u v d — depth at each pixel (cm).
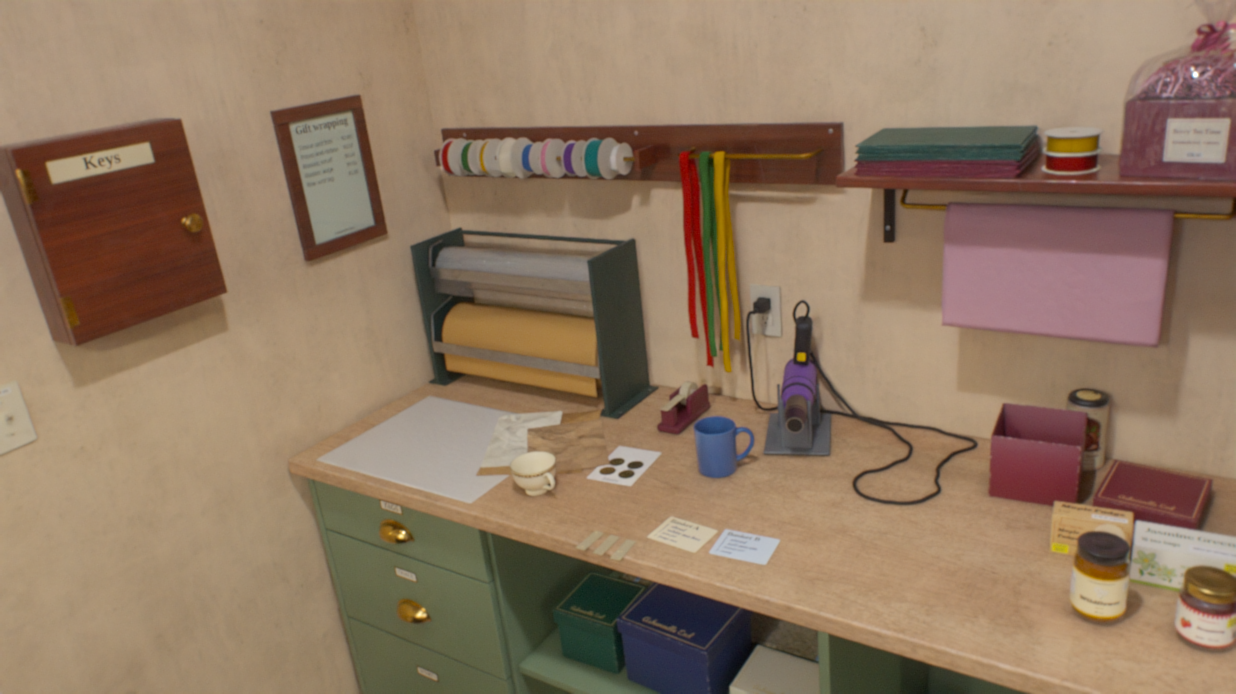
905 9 161.7
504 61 213.5
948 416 184.4
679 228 203.5
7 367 156.6
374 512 198.0
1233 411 155.9
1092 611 127.6
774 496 168.8
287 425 206.1
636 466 184.2
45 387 162.1
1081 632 127.4
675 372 218.4
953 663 127.1
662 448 190.8
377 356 226.0
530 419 210.0
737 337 196.1
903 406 189.1
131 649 181.2
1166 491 151.6
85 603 172.5
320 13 200.8
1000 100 158.5
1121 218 144.4
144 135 163.1
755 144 184.2
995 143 144.0
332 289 212.1
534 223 226.0
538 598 197.8
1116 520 139.1
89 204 156.6
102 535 173.7
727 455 175.4
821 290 189.9
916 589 139.7
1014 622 130.6
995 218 154.5
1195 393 158.1
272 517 205.5
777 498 168.0
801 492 169.1
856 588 141.4
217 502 193.5
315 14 199.8
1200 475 160.9
